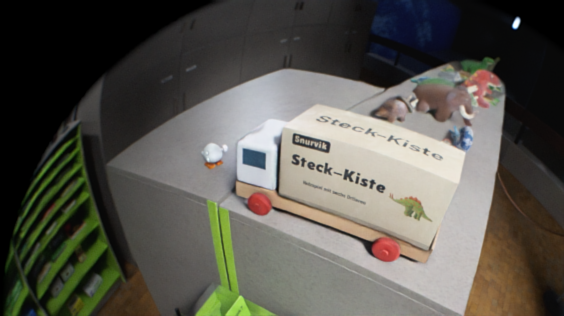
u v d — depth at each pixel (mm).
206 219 608
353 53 3285
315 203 502
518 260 2900
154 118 1508
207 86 1748
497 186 3591
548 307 2627
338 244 541
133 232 801
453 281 540
